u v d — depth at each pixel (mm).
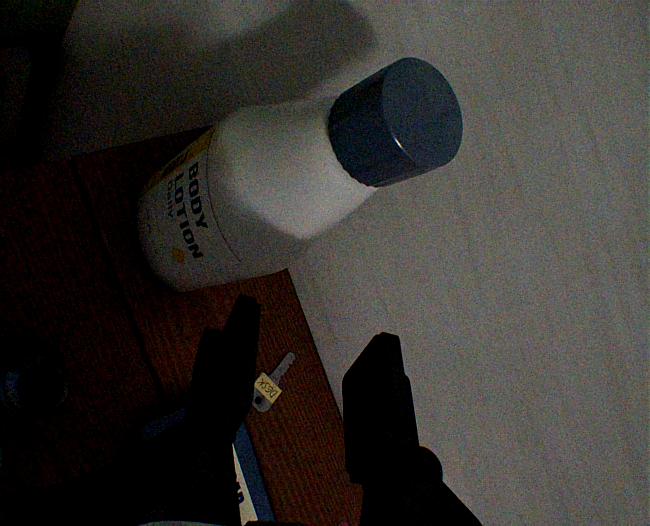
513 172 263
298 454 431
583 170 236
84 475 122
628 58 206
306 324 449
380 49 299
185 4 434
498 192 273
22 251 335
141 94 552
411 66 186
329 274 408
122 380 361
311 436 439
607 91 217
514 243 276
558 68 229
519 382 303
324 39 329
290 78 366
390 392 163
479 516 368
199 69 451
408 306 353
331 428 451
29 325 333
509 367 306
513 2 234
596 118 224
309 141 212
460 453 362
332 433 451
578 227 247
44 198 346
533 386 297
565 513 308
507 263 284
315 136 209
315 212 230
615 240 235
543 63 233
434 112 189
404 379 167
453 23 260
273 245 258
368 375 177
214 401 146
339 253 390
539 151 249
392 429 155
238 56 403
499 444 331
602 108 220
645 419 251
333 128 198
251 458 389
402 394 163
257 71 391
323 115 209
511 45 241
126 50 546
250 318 160
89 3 579
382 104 176
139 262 376
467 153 280
